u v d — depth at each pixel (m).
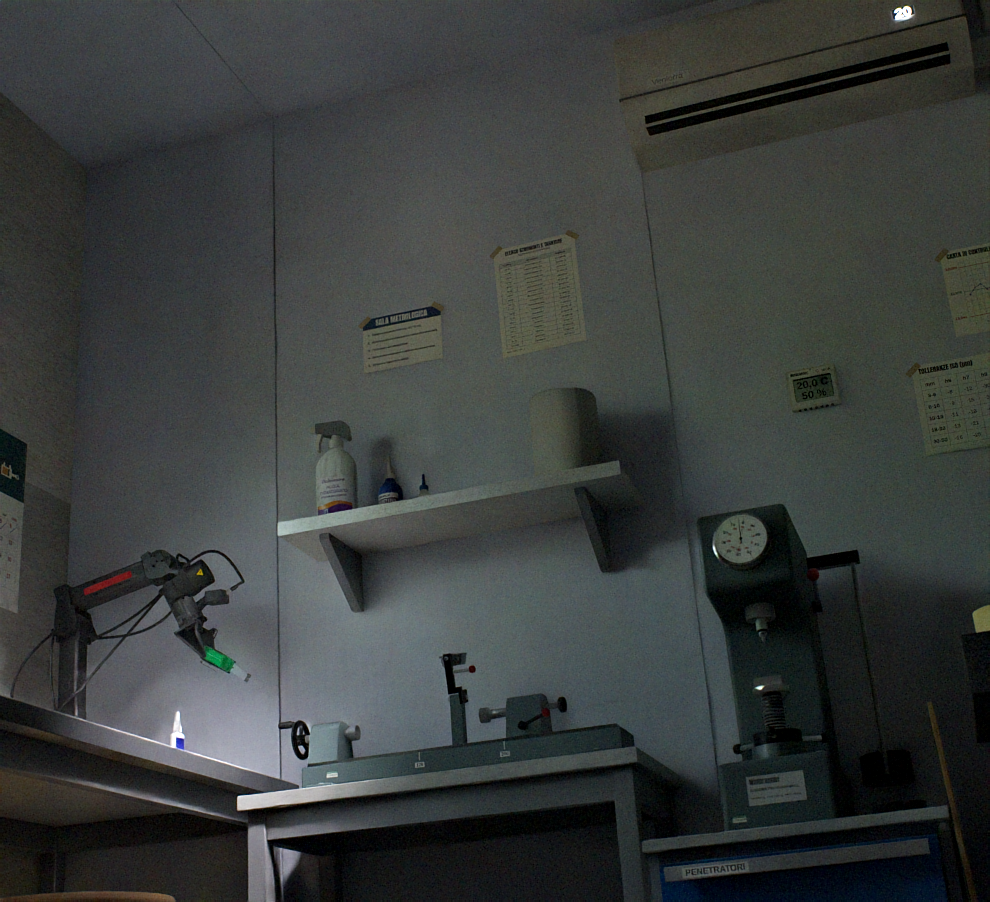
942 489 3.018
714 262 3.380
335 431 3.411
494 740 2.851
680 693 3.048
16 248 3.725
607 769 2.656
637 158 3.471
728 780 2.509
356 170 3.821
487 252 3.596
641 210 3.494
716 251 3.389
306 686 3.338
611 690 3.099
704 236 3.413
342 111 3.908
